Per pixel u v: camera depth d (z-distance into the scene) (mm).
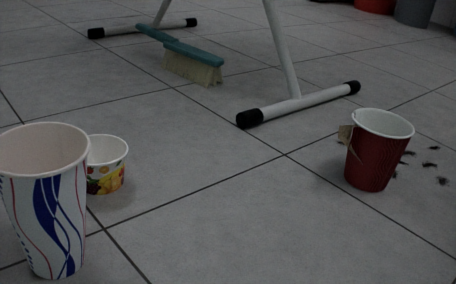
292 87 751
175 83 824
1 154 331
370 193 547
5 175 281
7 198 303
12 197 298
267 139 653
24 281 352
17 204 302
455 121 820
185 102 746
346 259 429
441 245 460
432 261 434
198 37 1155
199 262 406
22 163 356
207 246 427
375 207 519
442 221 503
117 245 413
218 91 809
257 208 494
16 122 615
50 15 1259
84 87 762
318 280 399
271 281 392
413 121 789
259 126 691
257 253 426
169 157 575
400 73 1079
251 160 591
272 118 725
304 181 557
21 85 743
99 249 404
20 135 347
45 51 932
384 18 1892
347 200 527
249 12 1568
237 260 414
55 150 367
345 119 757
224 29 1273
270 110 700
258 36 1239
